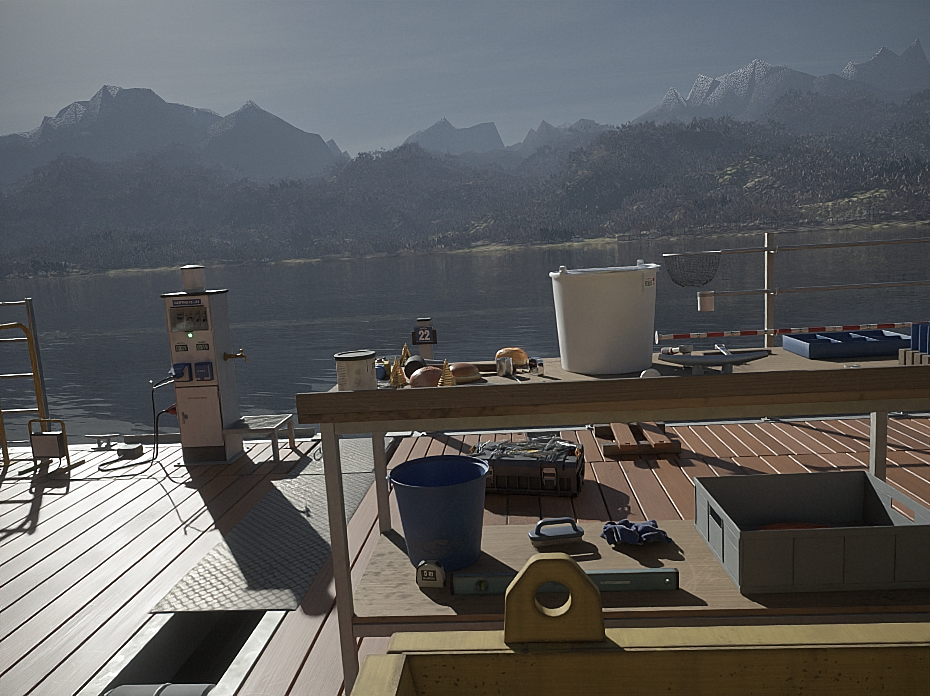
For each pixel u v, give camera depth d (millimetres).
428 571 1870
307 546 2801
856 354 1920
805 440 3830
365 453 4072
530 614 800
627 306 1852
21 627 2301
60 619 2339
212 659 2842
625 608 1712
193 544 2905
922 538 1698
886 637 775
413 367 1959
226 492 3546
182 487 3669
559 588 1805
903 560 1709
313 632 2162
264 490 3540
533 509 3064
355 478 3626
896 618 1647
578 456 3258
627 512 2967
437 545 1941
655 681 782
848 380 1529
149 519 3228
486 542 2147
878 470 2139
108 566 2738
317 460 3990
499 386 1585
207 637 2808
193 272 3996
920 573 1712
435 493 1896
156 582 2573
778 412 1593
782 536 1712
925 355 1627
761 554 1725
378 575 1969
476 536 1995
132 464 4125
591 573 1795
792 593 1734
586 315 1873
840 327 4113
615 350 1873
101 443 4635
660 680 781
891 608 1651
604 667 784
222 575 2585
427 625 1732
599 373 1894
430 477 2165
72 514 3357
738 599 1722
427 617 1736
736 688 777
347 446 4247
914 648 756
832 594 1718
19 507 3508
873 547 1708
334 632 2154
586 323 1878
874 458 2138
